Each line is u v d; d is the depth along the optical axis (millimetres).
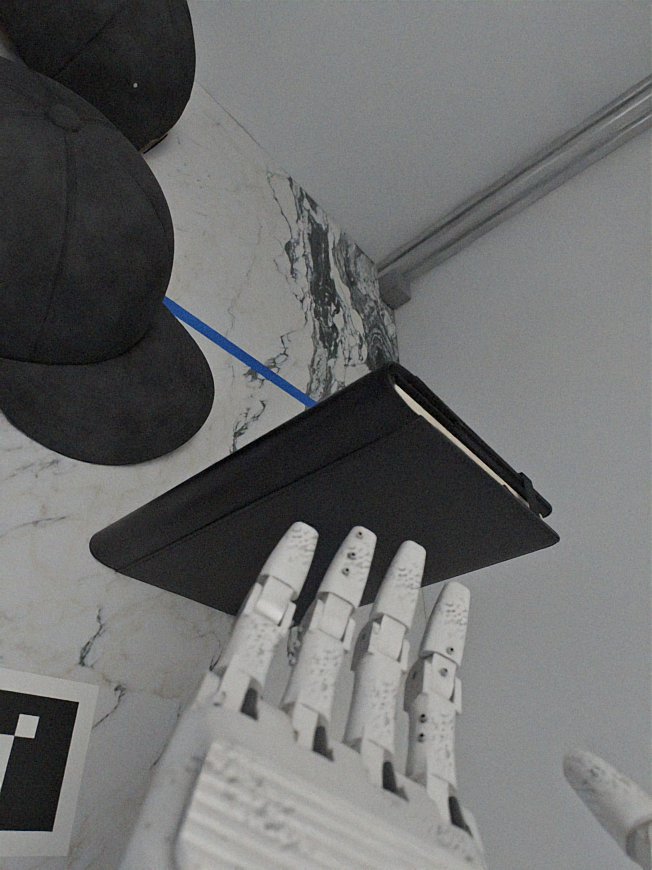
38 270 272
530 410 617
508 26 639
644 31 641
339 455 244
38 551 308
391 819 115
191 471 420
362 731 147
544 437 589
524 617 514
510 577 542
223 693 135
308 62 670
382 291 856
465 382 704
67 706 286
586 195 712
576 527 521
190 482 282
